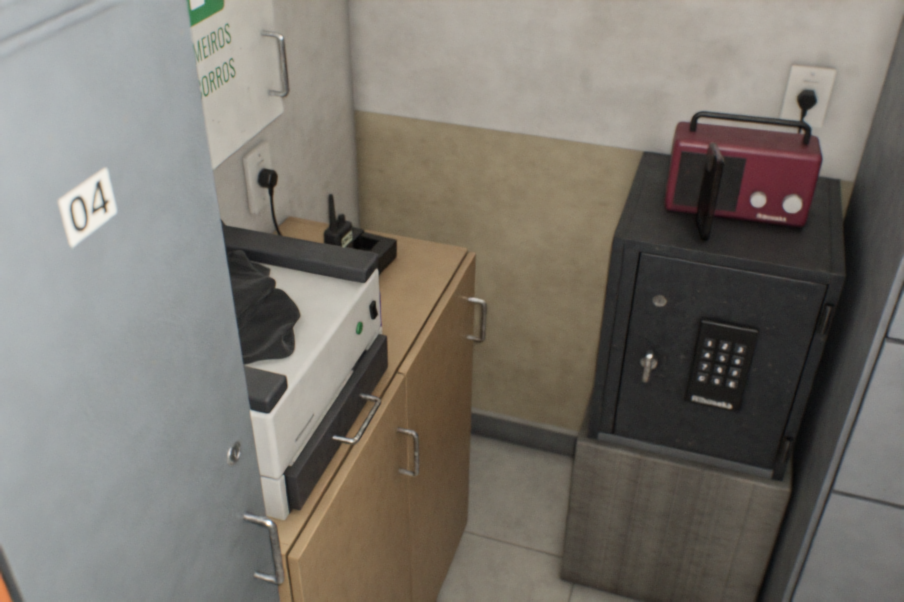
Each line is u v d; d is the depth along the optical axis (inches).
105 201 24.87
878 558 61.79
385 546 61.17
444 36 77.21
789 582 66.52
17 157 21.44
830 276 60.86
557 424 97.10
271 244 54.65
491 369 95.86
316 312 50.56
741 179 64.47
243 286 50.05
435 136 82.74
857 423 56.46
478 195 84.69
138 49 25.03
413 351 60.07
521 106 78.45
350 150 84.96
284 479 46.65
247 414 35.82
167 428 30.23
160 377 29.23
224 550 36.11
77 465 25.89
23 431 23.43
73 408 25.24
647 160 74.69
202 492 33.43
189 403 31.32
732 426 70.26
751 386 67.68
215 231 30.84
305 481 47.76
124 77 24.68
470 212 86.00
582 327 89.11
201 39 48.09
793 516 70.37
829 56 68.18
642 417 72.63
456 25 76.33
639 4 70.58
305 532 47.35
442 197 86.09
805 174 63.14
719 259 62.82
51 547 25.44
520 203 83.71
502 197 83.98
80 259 24.34
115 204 25.34
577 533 81.25
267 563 40.57
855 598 64.45
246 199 67.56
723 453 71.99
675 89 73.32
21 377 22.98
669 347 68.14
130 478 28.65
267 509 47.60
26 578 24.64
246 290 49.58
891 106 62.58
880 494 58.83
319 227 73.03
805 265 61.53
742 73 70.93
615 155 78.09
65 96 22.61
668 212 67.47
